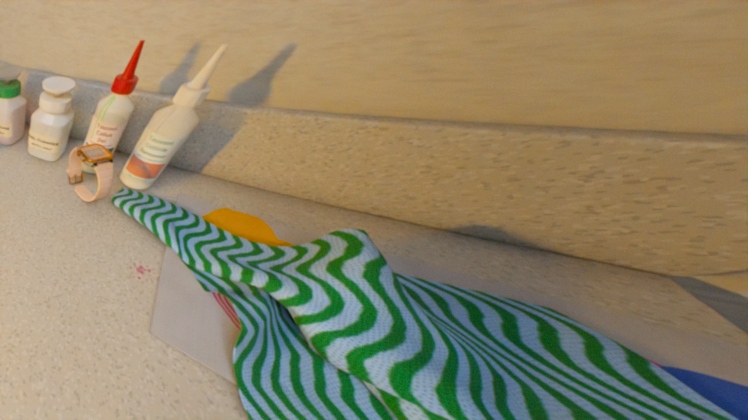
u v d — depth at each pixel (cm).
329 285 19.6
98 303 22.6
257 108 28.2
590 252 26.1
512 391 18.8
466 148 24.5
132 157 30.9
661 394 20.3
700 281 26.6
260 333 19.6
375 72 24.7
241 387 18.4
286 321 21.4
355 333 18.5
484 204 26.2
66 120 32.7
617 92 22.4
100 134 30.2
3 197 32.0
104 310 22.2
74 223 28.9
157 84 31.9
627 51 21.5
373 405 18.8
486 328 21.4
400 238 27.7
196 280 24.0
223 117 29.4
